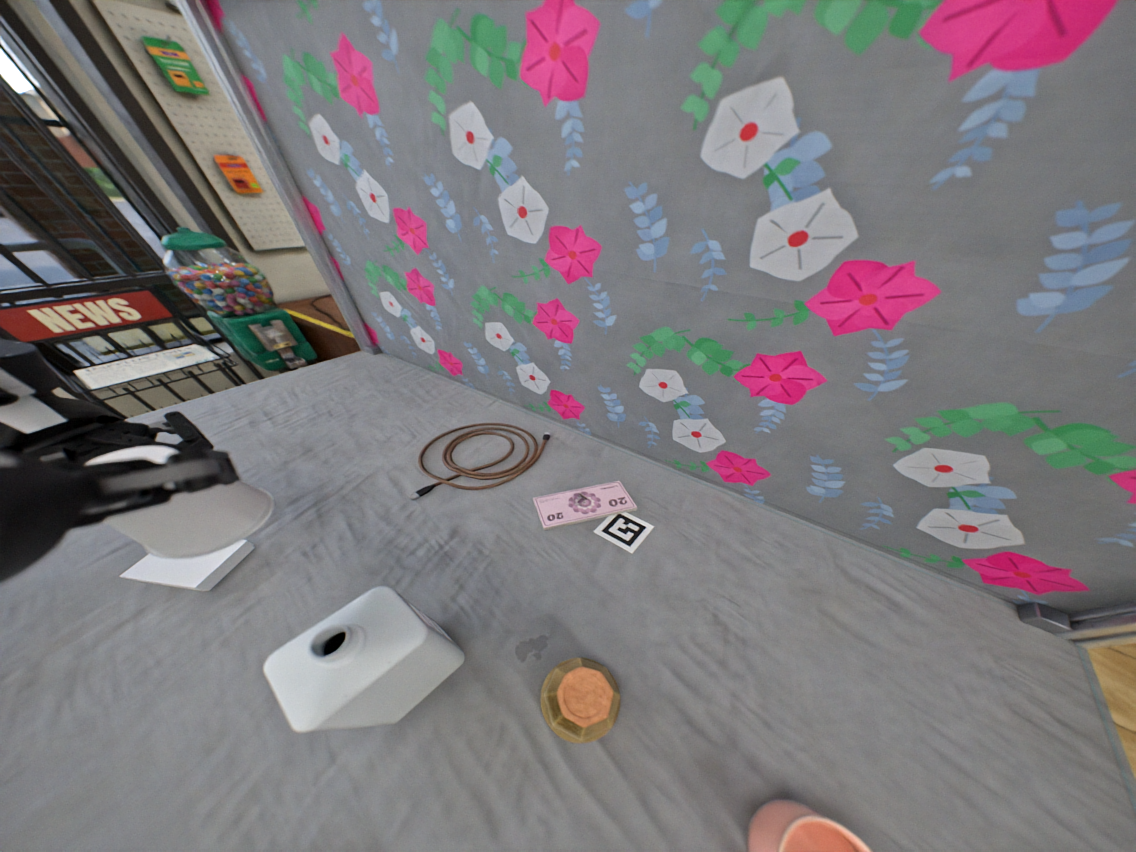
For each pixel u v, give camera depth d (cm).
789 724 34.7
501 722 34.1
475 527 52.8
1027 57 21.3
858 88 25.4
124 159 96.9
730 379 46.5
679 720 34.7
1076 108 21.5
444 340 79.0
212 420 72.6
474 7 34.8
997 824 29.7
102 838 27.5
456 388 86.6
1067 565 39.0
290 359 123.3
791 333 38.7
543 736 33.4
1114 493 32.7
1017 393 31.7
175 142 111.5
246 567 46.4
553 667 38.1
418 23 38.5
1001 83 22.3
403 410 77.9
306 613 41.9
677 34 28.5
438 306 71.6
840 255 32.1
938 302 30.6
